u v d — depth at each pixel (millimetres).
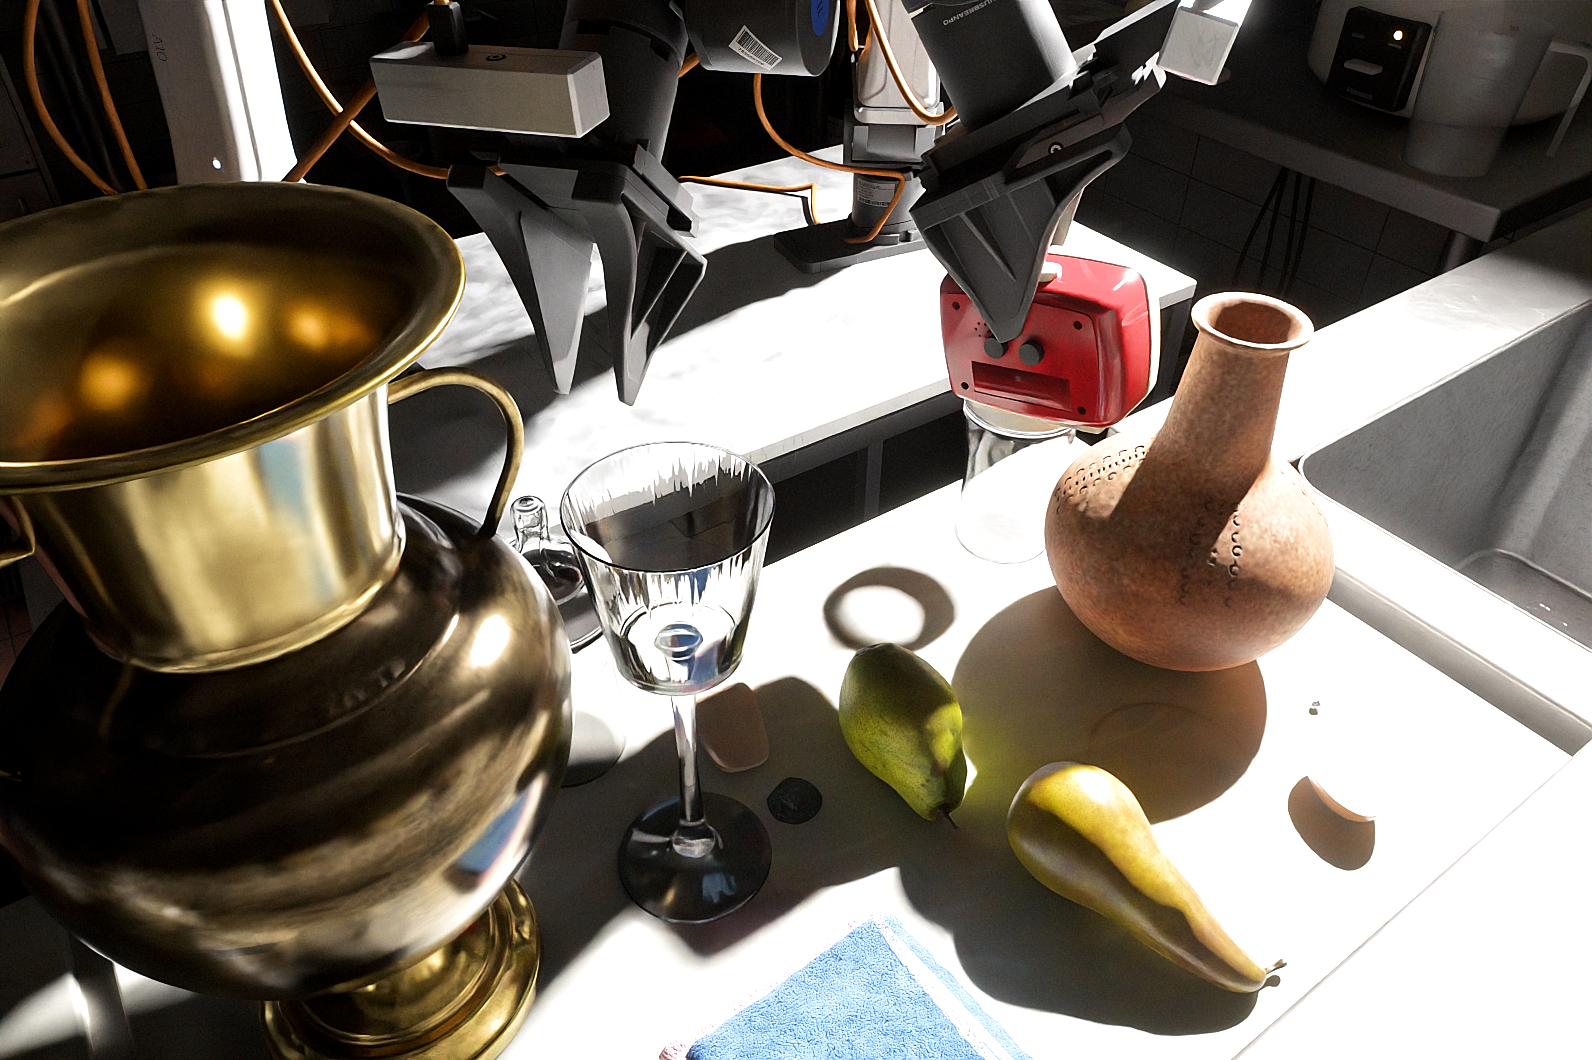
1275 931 534
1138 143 2268
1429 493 1038
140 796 317
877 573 732
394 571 354
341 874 325
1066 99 484
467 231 3143
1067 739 625
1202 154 2154
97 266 344
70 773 323
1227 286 2213
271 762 323
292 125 3007
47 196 2073
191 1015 498
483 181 481
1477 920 381
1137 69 488
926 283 970
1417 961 369
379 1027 464
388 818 330
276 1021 478
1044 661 672
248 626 315
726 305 936
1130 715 639
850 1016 480
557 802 589
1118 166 2330
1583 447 1116
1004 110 506
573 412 809
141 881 315
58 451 340
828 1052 468
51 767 326
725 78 3446
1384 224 1909
